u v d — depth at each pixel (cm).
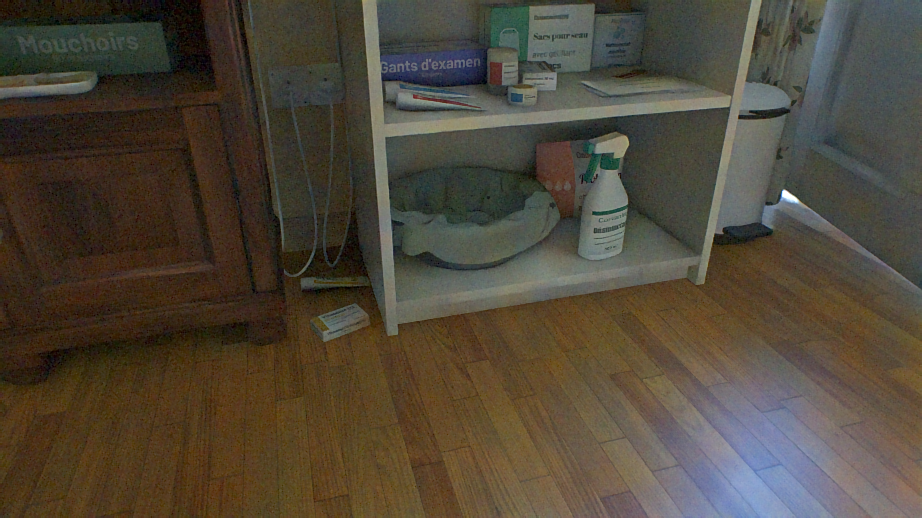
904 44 115.2
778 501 71.4
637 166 129.4
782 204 149.4
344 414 85.0
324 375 92.6
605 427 82.3
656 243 117.6
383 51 104.0
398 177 126.4
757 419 83.5
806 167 144.9
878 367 93.2
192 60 100.2
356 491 73.2
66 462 77.6
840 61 133.6
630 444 79.6
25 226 81.5
